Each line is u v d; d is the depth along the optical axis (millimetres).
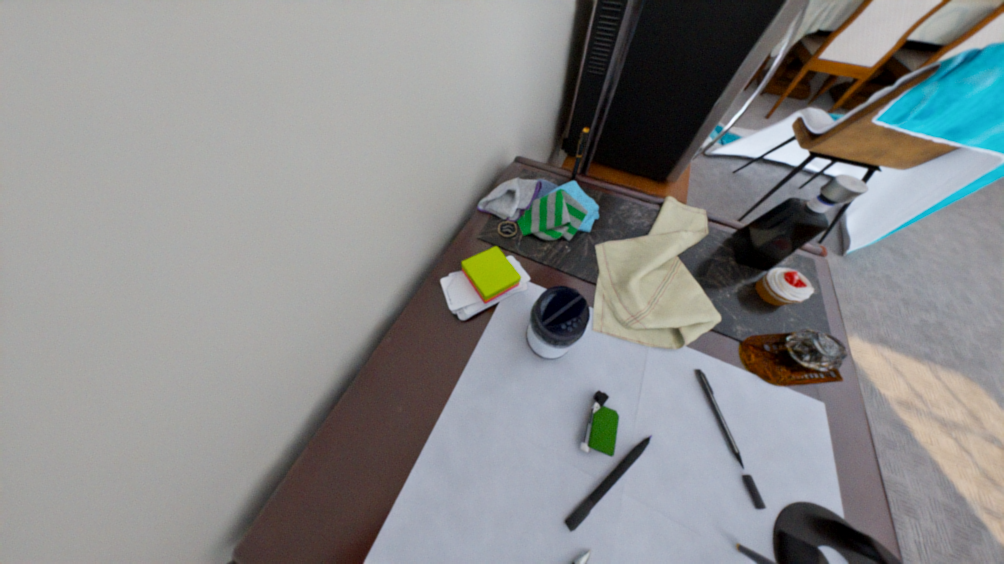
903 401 1024
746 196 1672
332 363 363
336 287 320
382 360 384
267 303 247
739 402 355
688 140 860
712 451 324
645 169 1007
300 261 263
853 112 1070
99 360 160
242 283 221
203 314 202
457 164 476
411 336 404
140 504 207
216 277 202
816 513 290
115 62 128
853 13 1651
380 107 282
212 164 176
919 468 907
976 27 1507
